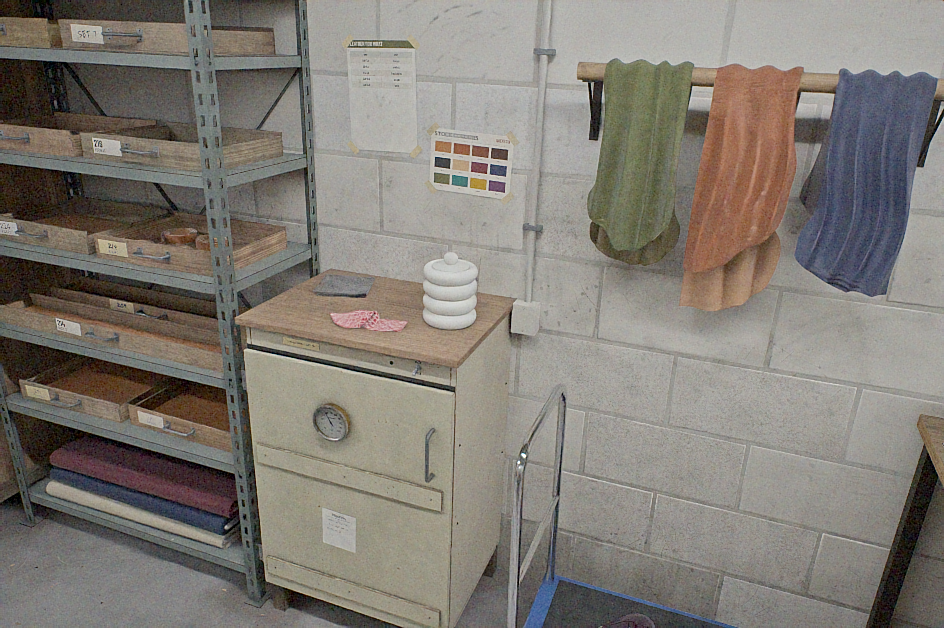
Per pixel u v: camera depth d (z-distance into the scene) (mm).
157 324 2146
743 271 1660
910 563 1850
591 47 1702
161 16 2109
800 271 1703
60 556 2347
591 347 1971
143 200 2382
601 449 2068
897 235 1448
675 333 1868
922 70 1482
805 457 1856
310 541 1976
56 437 2669
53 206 2319
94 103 2298
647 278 1845
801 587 1987
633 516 2106
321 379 1761
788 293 1731
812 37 1533
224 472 2313
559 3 1695
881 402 1740
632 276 1858
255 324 1770
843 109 1423
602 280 1893
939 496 1766
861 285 1518
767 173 1511
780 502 1923
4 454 2476
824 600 1977
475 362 1754
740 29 1577
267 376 1823
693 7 1595
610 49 1688
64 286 2426
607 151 1608
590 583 2248
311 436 1839
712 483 1978
